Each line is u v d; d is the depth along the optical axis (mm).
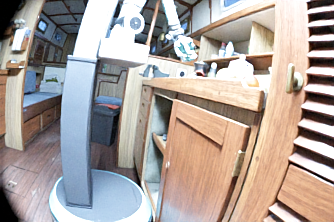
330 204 138
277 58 274
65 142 595
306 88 207
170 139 708
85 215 608
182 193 556
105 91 3305
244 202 303
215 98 431
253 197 272
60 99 2633
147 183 1288
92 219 602
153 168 1301
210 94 455
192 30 1921
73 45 3707
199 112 507
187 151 563
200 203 443
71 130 600
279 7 261
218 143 403
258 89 299
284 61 247
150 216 842
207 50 1783
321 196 155
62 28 3085
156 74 1424
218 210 355
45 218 669
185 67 1753
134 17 690
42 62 2664
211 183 412
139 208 789
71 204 631
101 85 3255
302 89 213
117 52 652
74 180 630
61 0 1679
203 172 455
